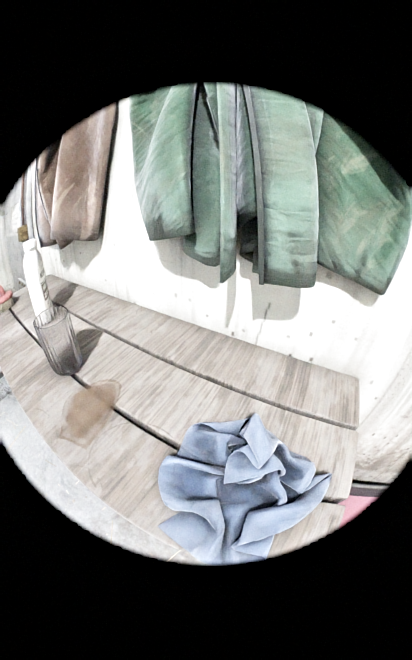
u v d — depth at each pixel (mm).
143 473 203
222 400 304
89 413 260
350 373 347
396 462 366
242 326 414
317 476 184
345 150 174
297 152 165
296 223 208
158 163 239
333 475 195
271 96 129
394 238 193
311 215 202
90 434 233
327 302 316
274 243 229
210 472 199
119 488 180
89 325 436
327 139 174
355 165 180
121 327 438
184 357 376
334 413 279
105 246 487
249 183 208
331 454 222
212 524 147
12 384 266
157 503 173
